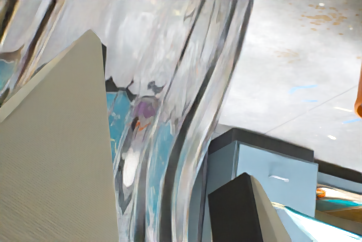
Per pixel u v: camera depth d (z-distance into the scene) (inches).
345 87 121.70
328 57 111.69
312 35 105.51
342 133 143.66
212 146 159.16
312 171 151.35
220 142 155.05
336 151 155.07
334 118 136.40
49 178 2.53
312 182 150.47
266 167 146.81
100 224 2.61
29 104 2.80
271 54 113.81
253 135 151.66
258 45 111.44
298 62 115.10
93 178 2.83
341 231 81.89
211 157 157.81
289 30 105.12
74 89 3.31
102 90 3.63
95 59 3.88
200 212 146.53
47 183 2.49
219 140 155.99
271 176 145.23
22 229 2.17
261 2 98.54
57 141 2.79
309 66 115.91
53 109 2.96
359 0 94.09
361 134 142.52
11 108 2.86
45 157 2.61
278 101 132.50
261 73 121.51
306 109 134.18
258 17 102.78
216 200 5.04
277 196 145.73
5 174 2.30
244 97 133.20
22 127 2.62
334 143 150.24
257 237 4.49
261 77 123.13
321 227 83.04
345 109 131.12
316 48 109.36
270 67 118.61
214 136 158.14
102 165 2.99
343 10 97.20
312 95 127.27
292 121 141.49
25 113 2.72
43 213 2.33
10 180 2.30
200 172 161.93
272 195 145.30
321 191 158.42
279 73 120.37
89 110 3.29
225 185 5.07
